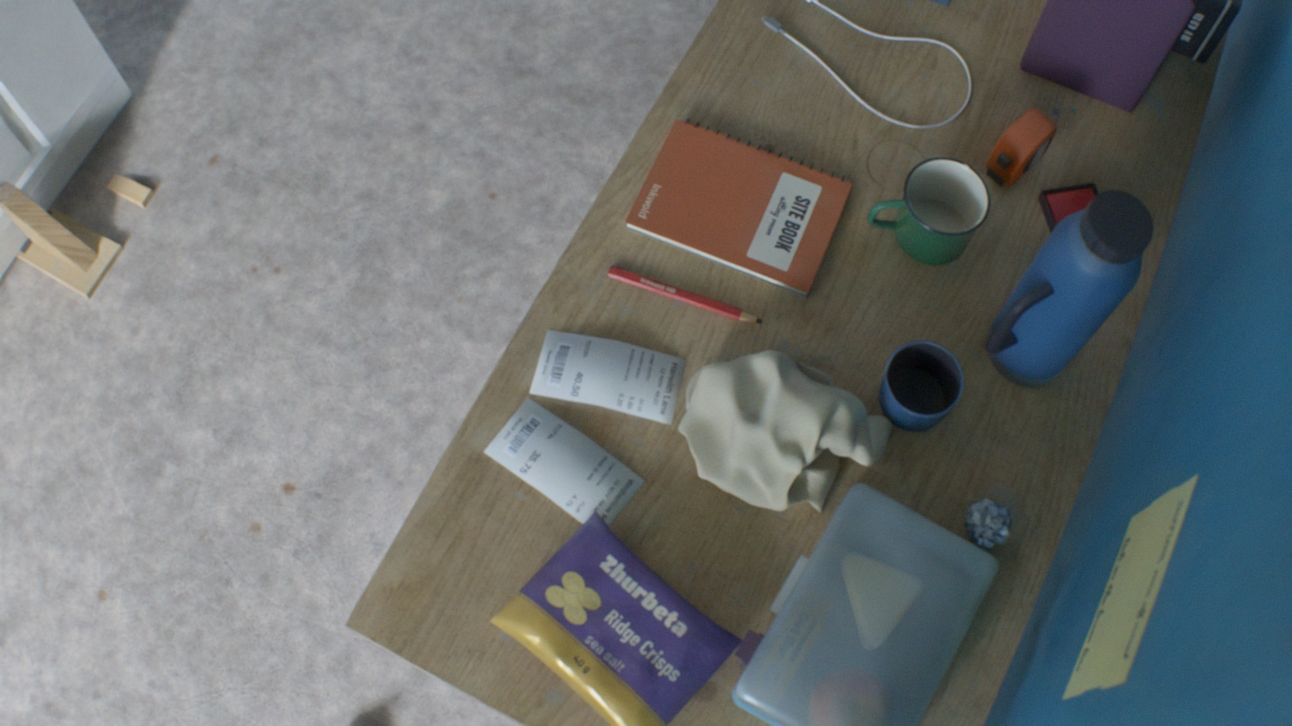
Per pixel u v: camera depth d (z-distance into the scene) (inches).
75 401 80.63
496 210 86.24
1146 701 29.96
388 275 84.31
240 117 89.36
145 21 93.11
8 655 73.71
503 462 46.49
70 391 80.91
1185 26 48.86
